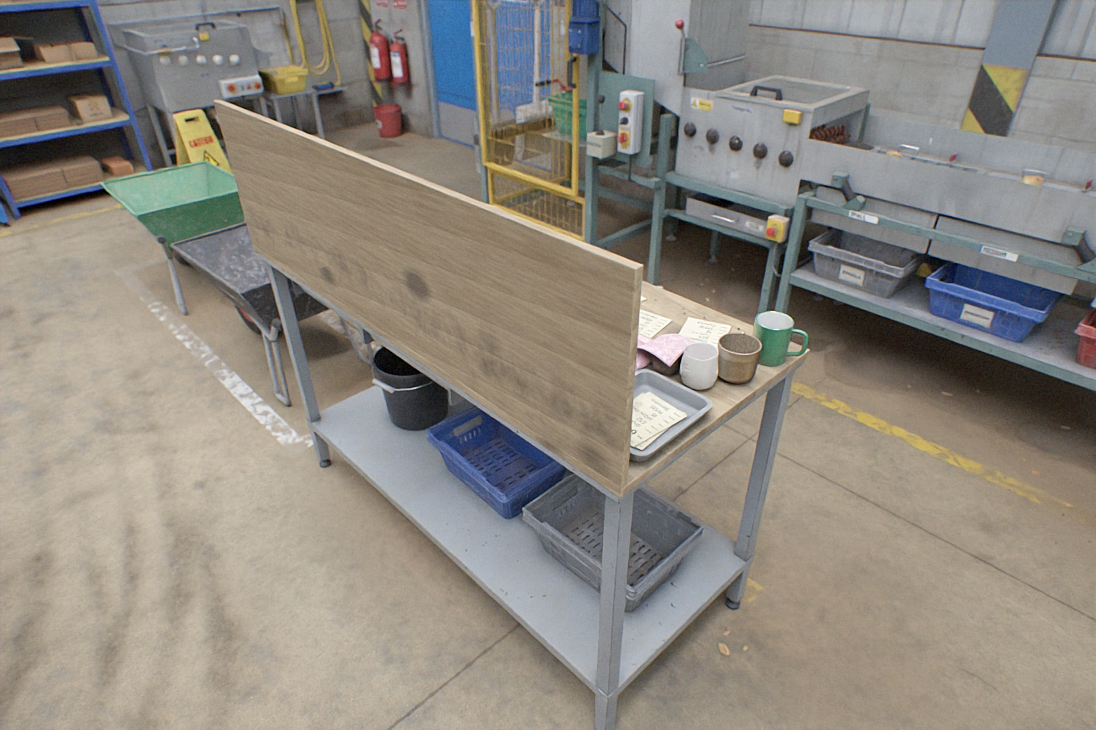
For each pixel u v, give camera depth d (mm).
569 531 1999
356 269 1624
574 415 1203
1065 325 2598
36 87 4955
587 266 1025
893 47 3249
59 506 2435
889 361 3119
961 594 2069
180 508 2418
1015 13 2862
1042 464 2541
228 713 1794
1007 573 2132
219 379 3088
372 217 1463
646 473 1231
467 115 5910
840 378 3022
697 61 3000
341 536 2298
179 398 2971
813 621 1999
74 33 4983
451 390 1669
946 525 2300
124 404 2940
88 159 5063
